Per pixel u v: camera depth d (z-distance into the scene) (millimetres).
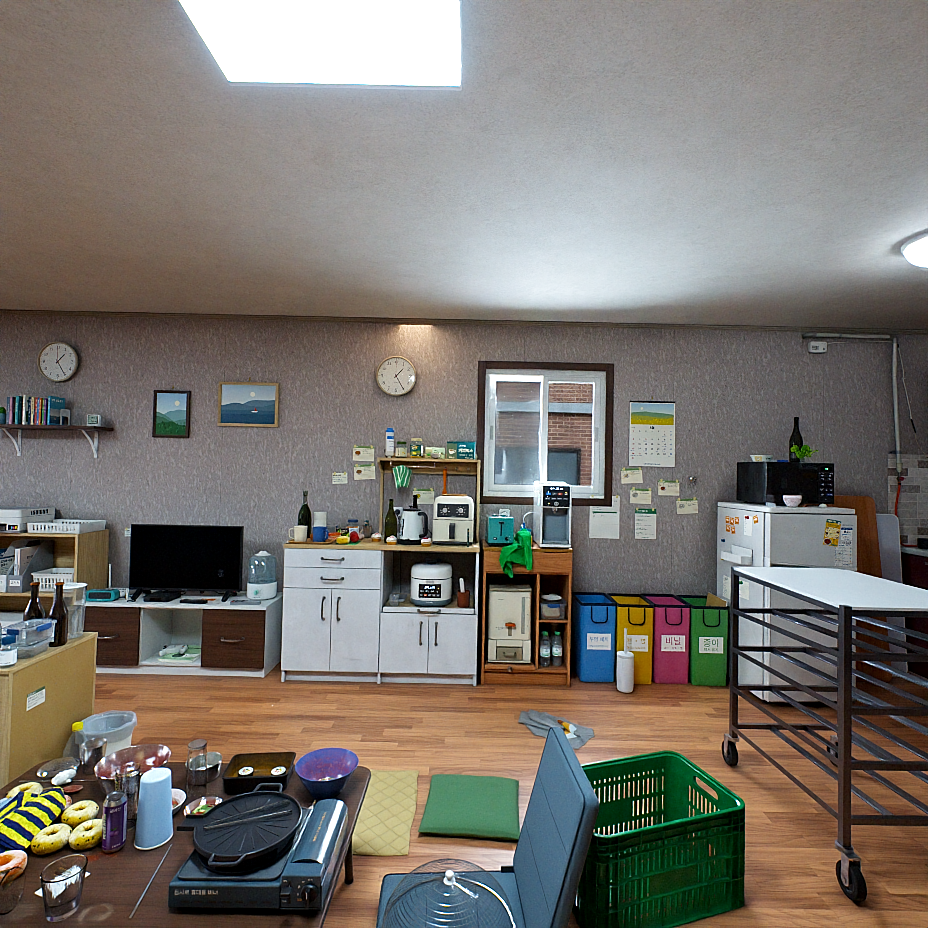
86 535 3541
